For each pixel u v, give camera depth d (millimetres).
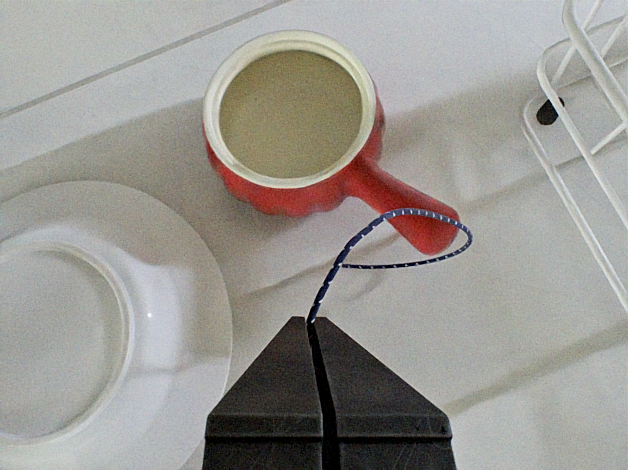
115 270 334
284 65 379
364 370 146
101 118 402
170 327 338
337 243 364
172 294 348
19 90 392
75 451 313
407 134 380
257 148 379
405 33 400
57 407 315
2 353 325
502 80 385
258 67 372
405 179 372
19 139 403
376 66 395
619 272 345
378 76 393
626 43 384
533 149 348
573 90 378
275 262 364
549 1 397
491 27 396
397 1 407
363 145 318
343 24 406
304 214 344
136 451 329
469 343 341
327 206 340
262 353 158
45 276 336
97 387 316
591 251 350
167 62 409
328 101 384
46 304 331
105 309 327
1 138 404
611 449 320
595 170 286
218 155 323
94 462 324
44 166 395
